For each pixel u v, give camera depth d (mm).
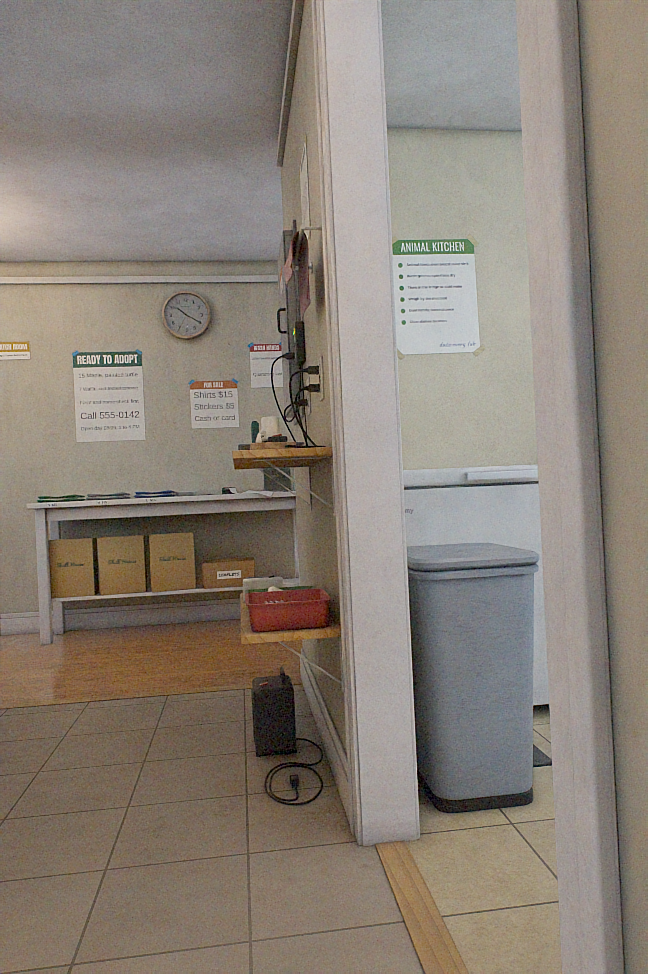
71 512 3969
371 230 1565
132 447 4391
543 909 1289
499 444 2964
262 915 1311
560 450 478
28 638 4126
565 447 471
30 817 1767
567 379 463
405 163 2924
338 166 1557
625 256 421
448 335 2938
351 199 1560
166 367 4424
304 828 1642
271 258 4467
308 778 1927
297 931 1259
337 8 1560
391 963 1162
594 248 456
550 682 527
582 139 461
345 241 1557
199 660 3372
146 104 2657
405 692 1563
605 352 449
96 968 1184
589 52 451
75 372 4349
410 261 2920
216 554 4452
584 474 458
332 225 1558
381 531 1560
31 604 4302
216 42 2313
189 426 4438
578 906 498
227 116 2768
